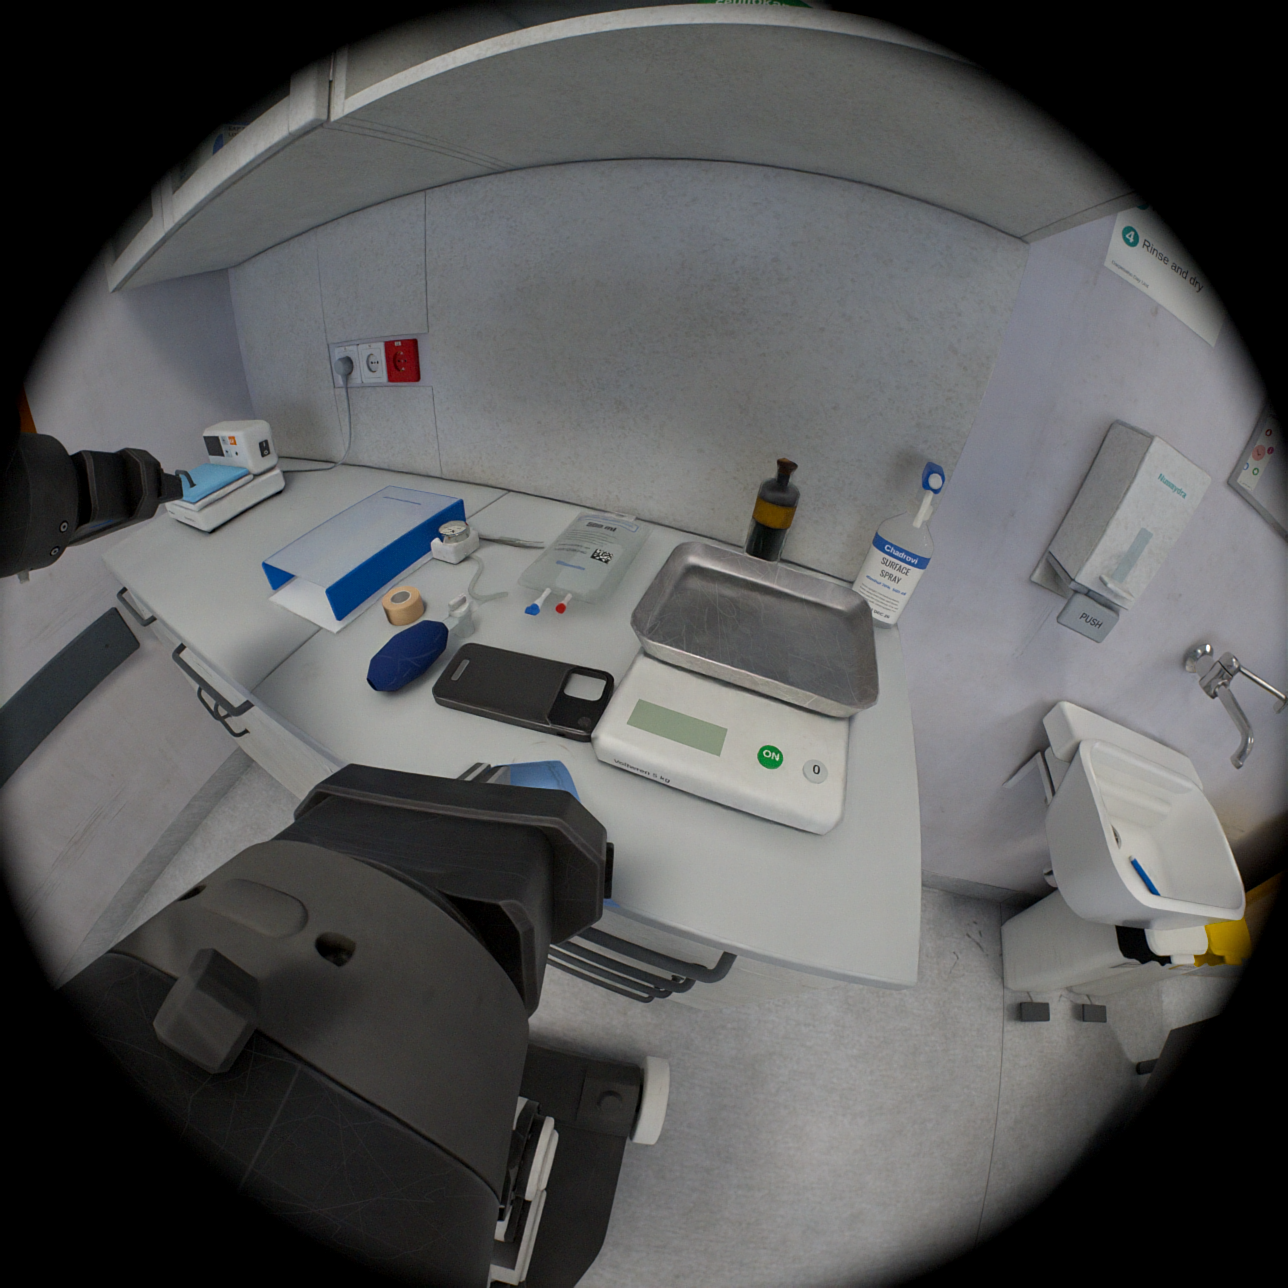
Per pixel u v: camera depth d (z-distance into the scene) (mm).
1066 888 447
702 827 335
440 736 368
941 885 1100
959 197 234
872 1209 455
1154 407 283
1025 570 511
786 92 159
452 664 416
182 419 642
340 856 69
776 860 318
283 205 315
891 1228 404
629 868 304
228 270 547
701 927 276
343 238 478
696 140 276
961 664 653
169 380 562
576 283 480
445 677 403
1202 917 270
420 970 57
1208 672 371
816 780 323
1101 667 529
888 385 443
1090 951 608
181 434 656
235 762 1087
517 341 562
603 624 503
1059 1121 496
